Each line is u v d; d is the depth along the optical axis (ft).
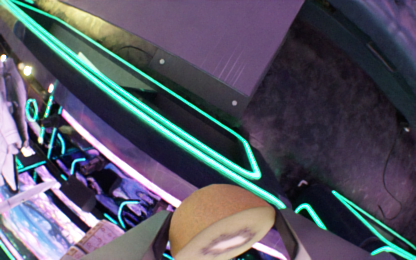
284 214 0.280
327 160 2.434
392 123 2.282
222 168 0.753
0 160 0.544
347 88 2.296
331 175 2.455
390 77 1.595
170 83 2.460
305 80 2.335
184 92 2.462
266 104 2.409
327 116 2.366
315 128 2.397
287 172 2.493
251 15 0.536
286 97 2.380
